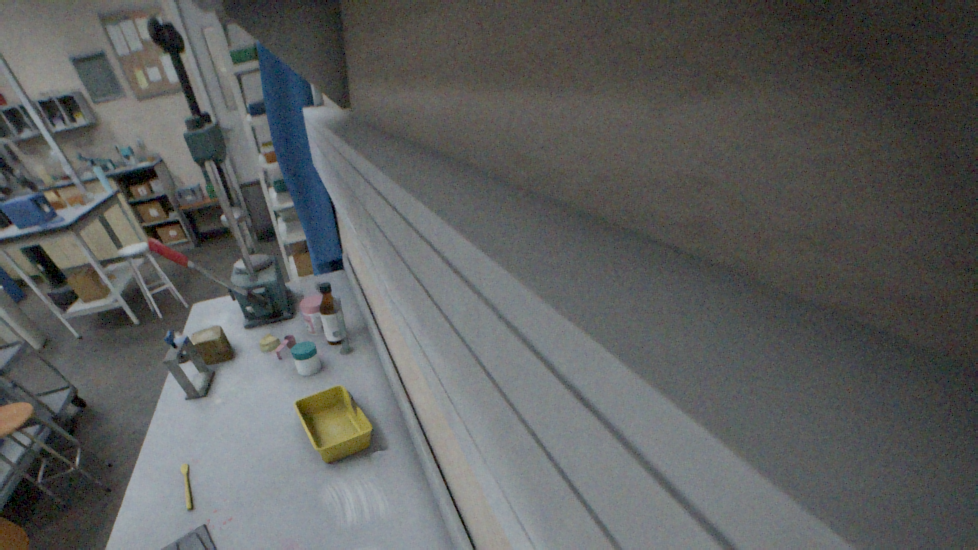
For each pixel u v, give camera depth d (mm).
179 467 679
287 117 1026
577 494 110
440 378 228
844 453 57
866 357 70
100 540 1734
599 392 89
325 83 539
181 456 699
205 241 5092
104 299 3279
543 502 131
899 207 68
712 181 98
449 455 457
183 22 3728
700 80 95
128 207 4440
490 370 150
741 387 69
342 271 1215
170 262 4658
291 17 485
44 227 2698
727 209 96
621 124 120
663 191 112
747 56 85
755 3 81
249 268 926
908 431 58
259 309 979
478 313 148
